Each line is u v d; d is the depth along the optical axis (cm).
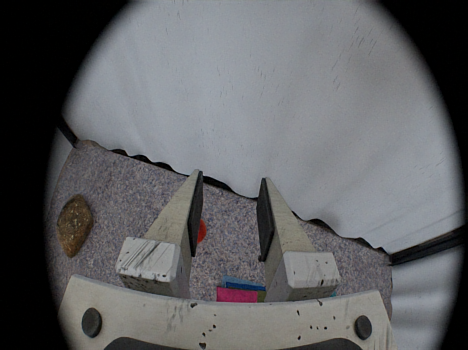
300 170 38.2
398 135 21.7
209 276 47.7
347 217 50.0
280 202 8.2
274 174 44.8
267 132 32.3
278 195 8.5
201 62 23.7
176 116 33.6
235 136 36.1
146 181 50.8
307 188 45.0
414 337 39.5
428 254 41.7
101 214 44.6
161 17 16.0
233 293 44.2
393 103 18.3
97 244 41.9
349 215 48.8
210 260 48.9
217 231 51.4
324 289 5.5
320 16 14.0
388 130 21.7
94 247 41.4
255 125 31.3
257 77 23.1
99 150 49.6
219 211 53.1
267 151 37.2
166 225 5.9
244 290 45.2
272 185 9.0
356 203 43.6
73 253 36.3
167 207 6.5
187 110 32.6
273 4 13.9
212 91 28.4
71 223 34.5
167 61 22.5
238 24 17.5
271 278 7.3
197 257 48.3
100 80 25.7
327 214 54.8
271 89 24.3
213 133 38.1
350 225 51.4
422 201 30.8
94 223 43.2
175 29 18.2
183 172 53.1
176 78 25.7
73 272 37.1
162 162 84.6
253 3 14.5
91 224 41.6
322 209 50.6
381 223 45.6
